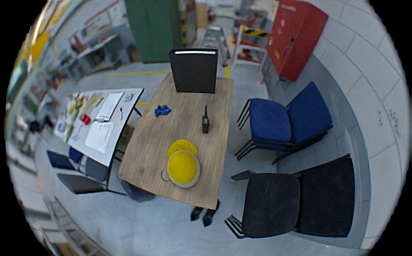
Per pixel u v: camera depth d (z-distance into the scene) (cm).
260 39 229.3
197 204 49.6
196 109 76.7
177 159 50.6
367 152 19.8
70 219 52.7
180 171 48.0
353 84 30.5
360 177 20.8
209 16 463.1
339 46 33.4
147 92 184.5
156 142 64.7
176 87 79.7
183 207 106.0
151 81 199.2
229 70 218.6
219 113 75.6
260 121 84.1
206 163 60.0
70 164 66.3
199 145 64.8
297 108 81.3
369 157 17.6
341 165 31.0
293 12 55.1
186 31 205.6
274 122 84.1
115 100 80.4
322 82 62.9
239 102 176.7
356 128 30.6
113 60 218.3
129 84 197.8
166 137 66.5
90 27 131.0
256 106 91.2
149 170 56.6
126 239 74.9
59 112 166.5
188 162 50.5
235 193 114.9
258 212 47.3
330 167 38.0
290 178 55.6
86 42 171.7
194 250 80.0
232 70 219.2
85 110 76.2
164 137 66.4
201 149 63.7
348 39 21.5
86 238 48.8
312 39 57.6
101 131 65.8
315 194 41.2
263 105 92.1
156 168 57.4
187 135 67.5
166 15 131.6
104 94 85.7
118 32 178.8
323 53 54.2
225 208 106.6
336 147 47.0
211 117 73.9
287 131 80.8
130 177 53.5
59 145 119.2
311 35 54.8
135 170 55.8
